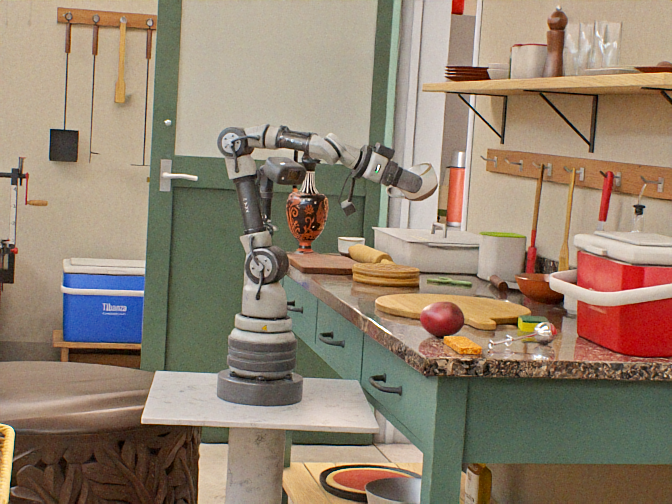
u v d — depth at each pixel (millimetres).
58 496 3437
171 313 5117
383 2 5116
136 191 6442
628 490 3058
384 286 3367
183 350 5141
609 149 3233
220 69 5046
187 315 5129
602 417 2510
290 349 2703
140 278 6112
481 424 2459
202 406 2632
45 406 3660
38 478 3419
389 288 3333
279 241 5162
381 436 5361
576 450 2506
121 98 6310
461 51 6062
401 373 2674
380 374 2837
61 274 6410
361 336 3016
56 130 6281
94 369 4209
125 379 4084
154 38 6380
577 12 3464
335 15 5102
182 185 5055
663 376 2489
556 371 2441
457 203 5467
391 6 5123
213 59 5037
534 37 3763
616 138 3196
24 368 4157
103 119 6371
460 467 2449
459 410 2436
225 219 5115
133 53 6366
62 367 4209
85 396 3814
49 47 6280
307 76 5109
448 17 5226
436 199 5299
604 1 3298
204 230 5105
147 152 6433
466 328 2753
